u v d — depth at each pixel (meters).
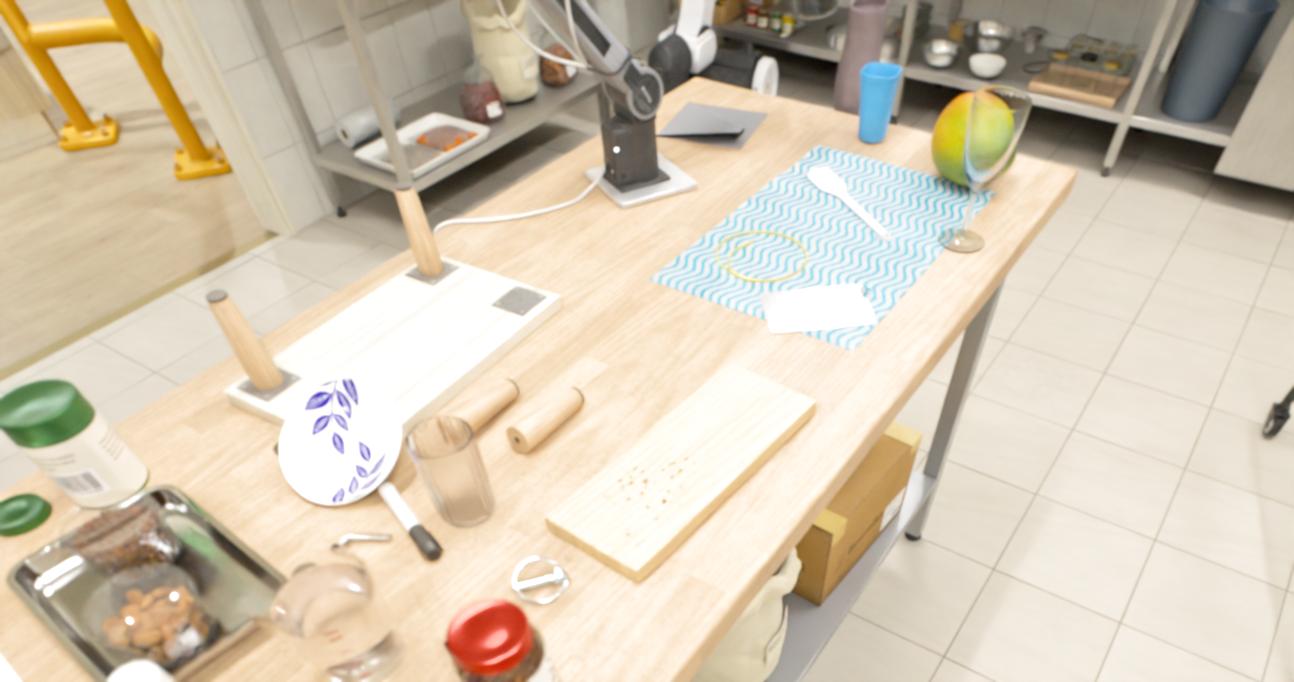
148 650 0.661
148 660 0.671
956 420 1.596
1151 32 3.089
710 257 1.079
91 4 4.385
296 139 2.706
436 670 0.679
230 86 2.466
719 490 0.781
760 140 1.299
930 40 3.338
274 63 2.500
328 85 2.715
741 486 0.811
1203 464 2.081
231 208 2.968
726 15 3.470
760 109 1.373
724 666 1.273
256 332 2.483
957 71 3.132
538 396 0.903
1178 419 2.191
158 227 2.886
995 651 1.729
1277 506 1.986
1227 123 2.821
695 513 0.762
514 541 0.768
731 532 0.773
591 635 0.700
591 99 3.547
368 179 2.658
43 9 4.341
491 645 0.566
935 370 2.334
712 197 1.184
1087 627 1.766
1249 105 2.648
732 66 3.299
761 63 3.273
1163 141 3.240
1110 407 2.225
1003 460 2.098
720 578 0.738
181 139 3.065
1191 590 1.827
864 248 1.089
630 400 0.897
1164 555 1.893
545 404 0.847
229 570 0.747
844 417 0.876
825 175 1.210
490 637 0.570
